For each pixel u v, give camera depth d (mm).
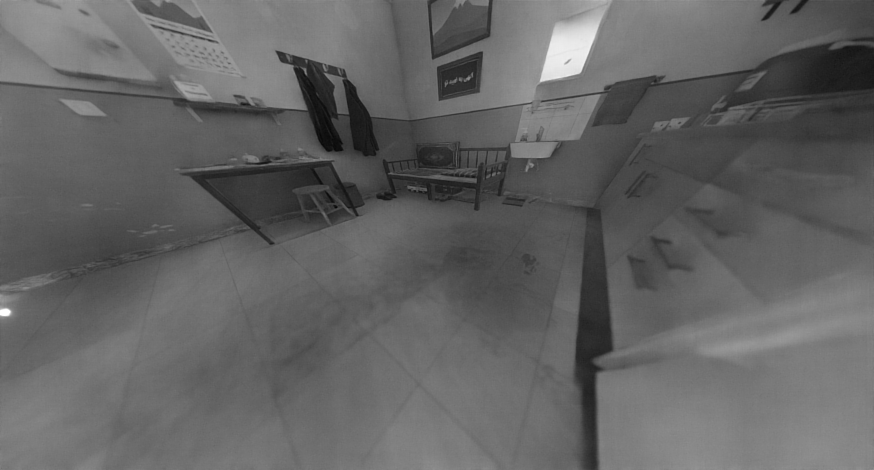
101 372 586
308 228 1588
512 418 456
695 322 330
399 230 1487
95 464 411
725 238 355
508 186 2204
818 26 817
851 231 214
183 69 1057
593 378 526
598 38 1174
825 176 260
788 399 193
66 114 874
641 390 354
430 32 1671
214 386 540
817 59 745
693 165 573
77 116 894
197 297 876
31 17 712
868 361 163
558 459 395
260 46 1238
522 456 401
